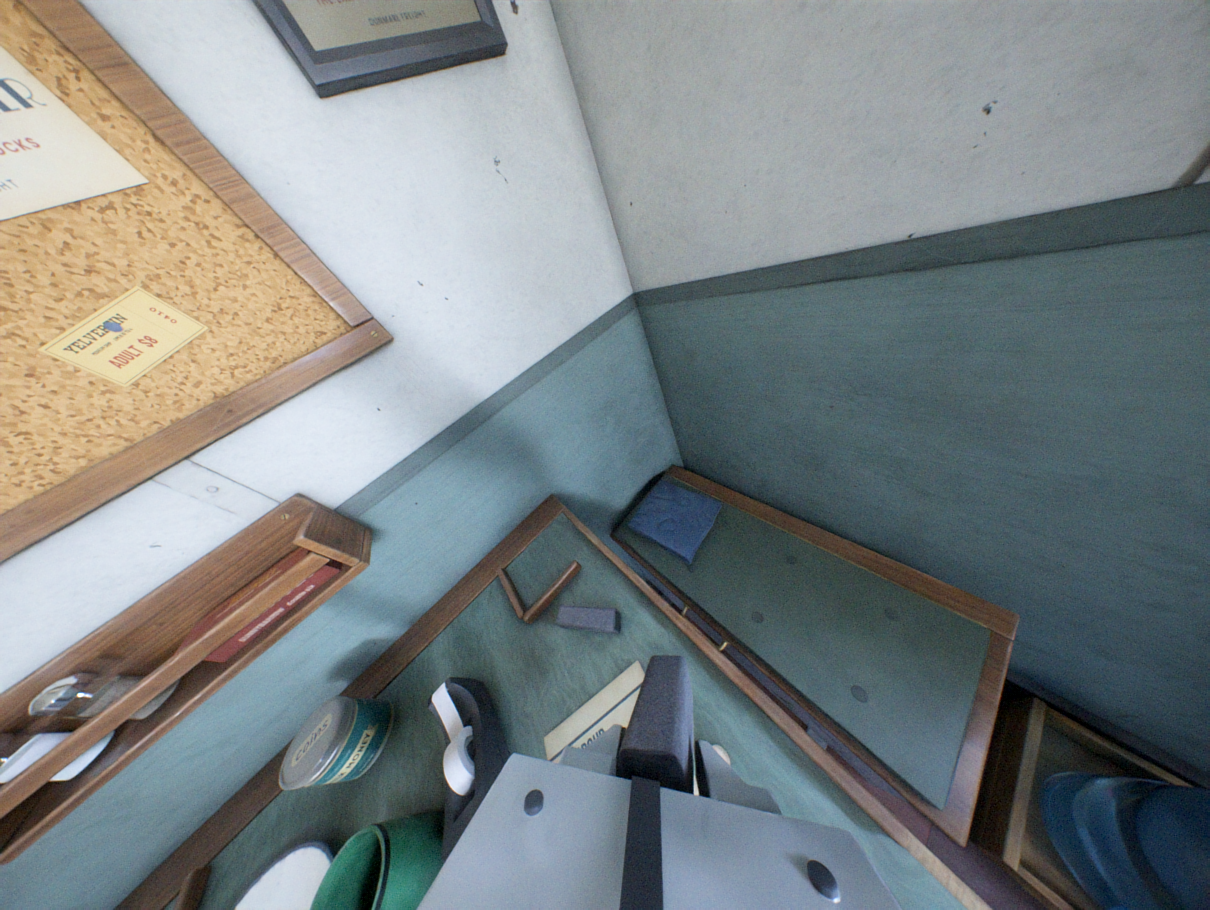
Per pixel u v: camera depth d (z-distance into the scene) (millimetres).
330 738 341
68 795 265
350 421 371
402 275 356
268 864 342
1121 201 201
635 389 709
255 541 341
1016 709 567
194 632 307
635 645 354
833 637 471
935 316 308
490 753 303
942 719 374
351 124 292
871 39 227
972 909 176
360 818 338
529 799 79
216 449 306
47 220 209
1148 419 257
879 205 283
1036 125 205
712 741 270
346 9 263
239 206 255
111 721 262
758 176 332
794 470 625
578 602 425
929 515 472
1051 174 214
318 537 327
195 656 285
